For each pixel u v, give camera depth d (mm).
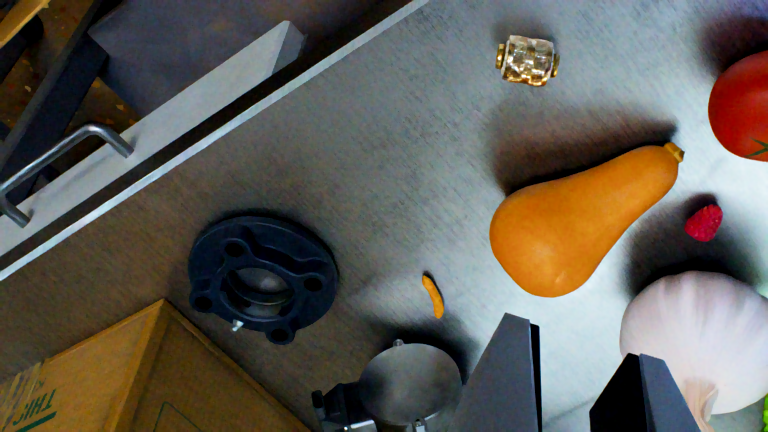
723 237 721
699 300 689
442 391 758
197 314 813
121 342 795
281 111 694
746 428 829
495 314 783
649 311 704
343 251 761
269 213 747
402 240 750
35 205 924
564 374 813
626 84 658
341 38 677
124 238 774
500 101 674
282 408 862
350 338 812
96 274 798
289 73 696
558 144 689
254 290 792
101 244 780
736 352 684
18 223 898
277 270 743
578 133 682
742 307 686
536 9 633
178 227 763
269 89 700
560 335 789
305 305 779
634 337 713
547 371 813
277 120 699
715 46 636
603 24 635
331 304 777
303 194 734
